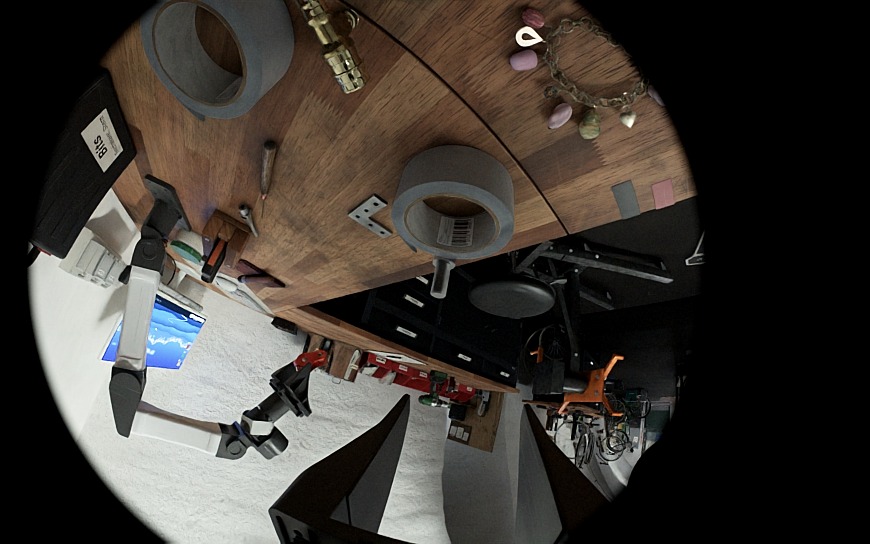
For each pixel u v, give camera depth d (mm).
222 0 91
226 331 1461
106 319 790
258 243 518
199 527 770
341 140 227
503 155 188
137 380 353
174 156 313
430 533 1376
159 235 432
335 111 200
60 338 481
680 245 932
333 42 113
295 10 126
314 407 1570
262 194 327
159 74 141
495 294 852
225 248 451
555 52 106
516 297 826
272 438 505
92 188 252
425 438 1960
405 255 386
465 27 114
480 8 101
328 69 165
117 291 822
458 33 119
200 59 160
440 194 192
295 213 370
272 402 530
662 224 903
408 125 194
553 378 1038
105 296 727
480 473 2546
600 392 928
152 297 415
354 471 77
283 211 374
